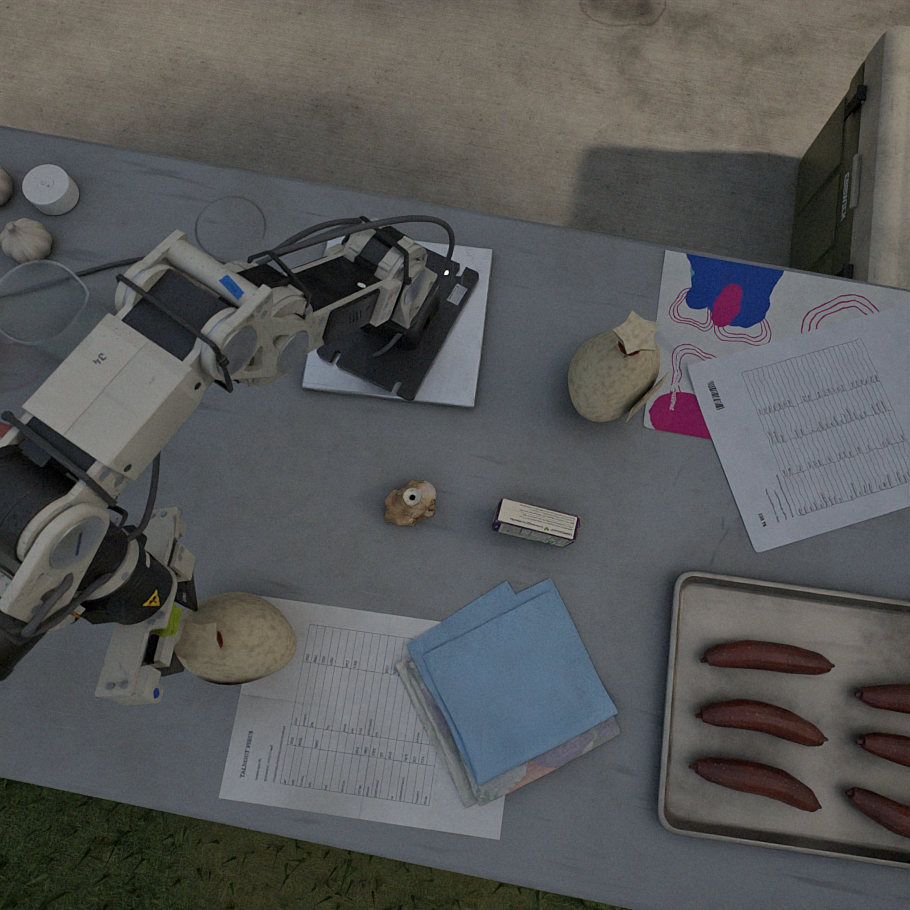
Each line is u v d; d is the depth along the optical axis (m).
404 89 1.724
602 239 0.822
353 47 1.750
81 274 0.802
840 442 0.767
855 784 0.692
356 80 1.729
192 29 1.757
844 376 0.786
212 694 0.707
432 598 0.730
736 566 0.739
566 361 0.788
